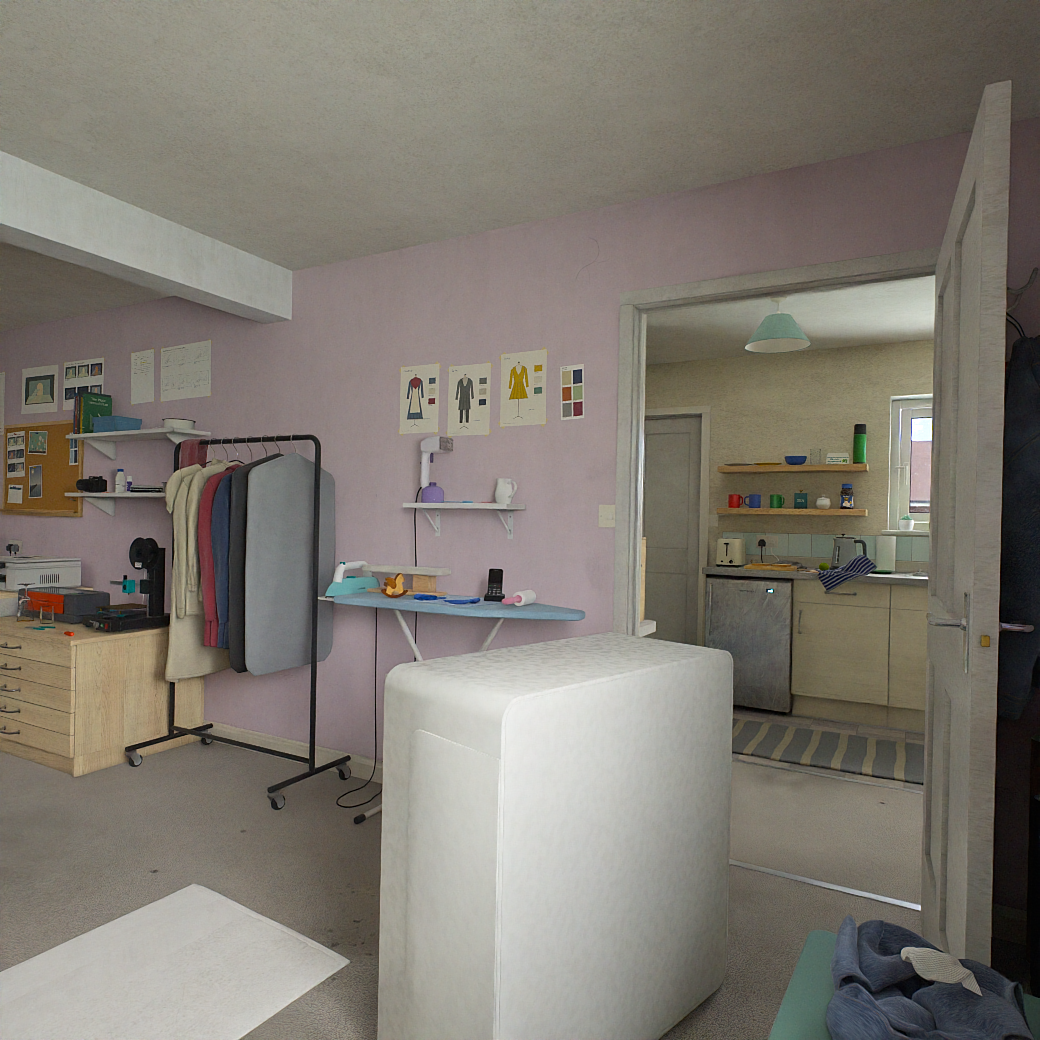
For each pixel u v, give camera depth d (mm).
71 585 4198
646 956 1601
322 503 3237
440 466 3087
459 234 3023
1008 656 1430
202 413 3841
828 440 4830
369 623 3273
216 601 3025
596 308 2740
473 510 3004
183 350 3917
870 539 4700
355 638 3313
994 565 1277
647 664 1622
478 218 2858
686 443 5372
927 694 2135
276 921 2108
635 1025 1577
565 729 1397
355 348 3323
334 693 3374
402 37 1788
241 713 3680
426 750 1427
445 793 1383
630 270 2675
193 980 1828
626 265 2682
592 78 1938
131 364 4143
